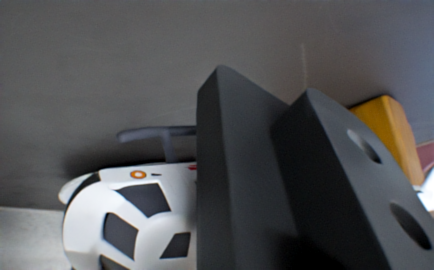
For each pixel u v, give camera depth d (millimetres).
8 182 462
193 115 326
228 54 244
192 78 268
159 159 429
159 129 64
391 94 321
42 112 297
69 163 415
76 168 434
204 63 252
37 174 442
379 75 288
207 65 254
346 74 283
